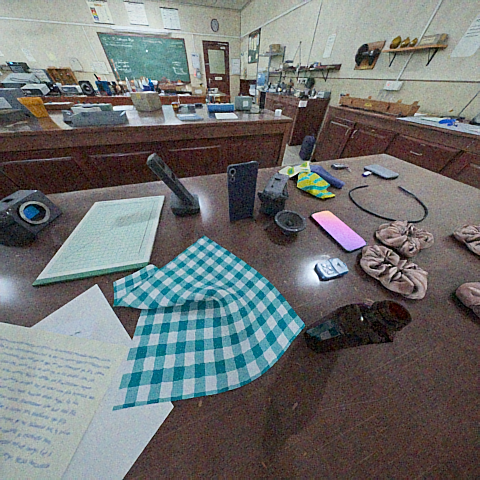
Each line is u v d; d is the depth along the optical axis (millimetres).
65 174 1294
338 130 2332
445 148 1395
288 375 212
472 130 1305
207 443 172
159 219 433
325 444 172
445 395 201
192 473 158
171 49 6095
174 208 419
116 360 219
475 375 215
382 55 2255
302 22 3432
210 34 6126
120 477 156
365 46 2319
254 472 159
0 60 5195
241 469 161
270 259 345
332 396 198
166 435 175
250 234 398
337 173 661
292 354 228
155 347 230
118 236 378
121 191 532
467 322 262
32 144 1099
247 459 165
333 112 2365
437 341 242
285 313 266
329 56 3000
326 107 3270
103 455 165
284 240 386
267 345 234
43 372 208
